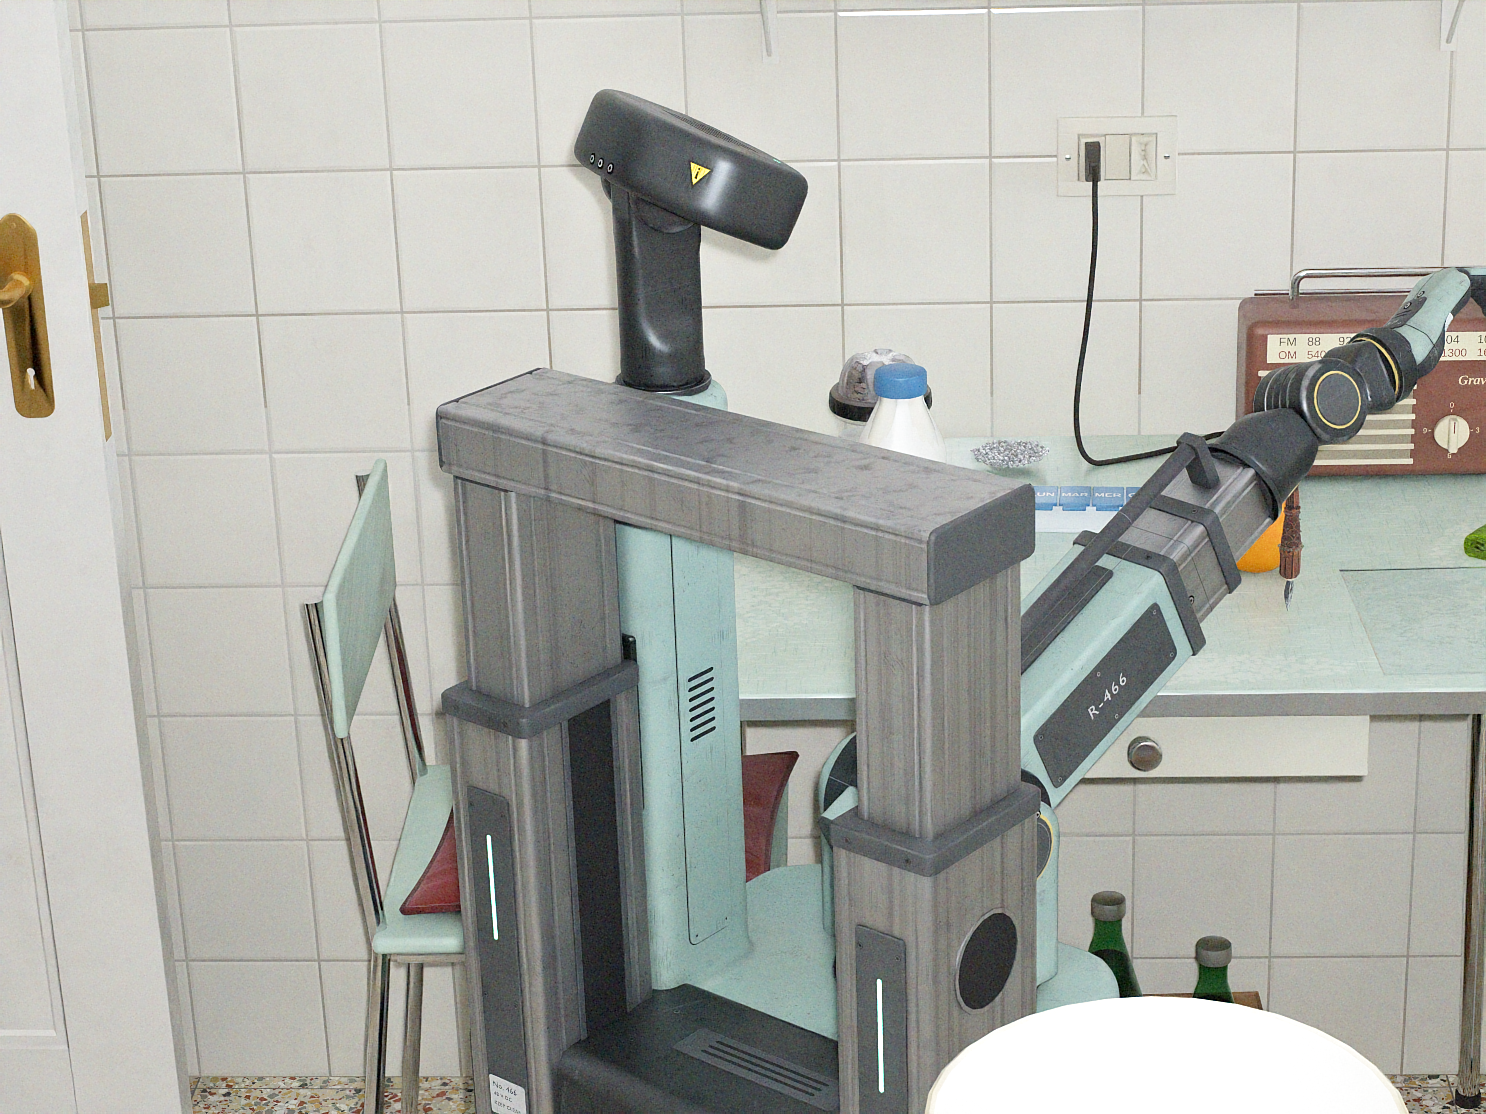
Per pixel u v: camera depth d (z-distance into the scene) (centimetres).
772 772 307.3
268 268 316.0
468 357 318.2
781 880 251.6
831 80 305.5
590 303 315.4
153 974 311.2
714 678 229.3
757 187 209.8
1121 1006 170.7
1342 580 277.9
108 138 311.9
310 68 308.1
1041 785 229.4
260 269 316.1
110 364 320.8
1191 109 304.5
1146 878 335.6
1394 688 255.8
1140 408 316.1
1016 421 317.4
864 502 192.1
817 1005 232.6
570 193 311.3
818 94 306.1
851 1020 202.6
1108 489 293.2
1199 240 309.3
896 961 197.7
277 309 317.5
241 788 337.9
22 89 278.4
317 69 308.1
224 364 320.0
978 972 200.7
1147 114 304.9
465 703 217.8
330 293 316.6
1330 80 302.6
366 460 323.0
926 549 187.3
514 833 219.0
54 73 277.7
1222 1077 169.9
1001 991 203.3
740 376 317.3
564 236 312.9
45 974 313.2
